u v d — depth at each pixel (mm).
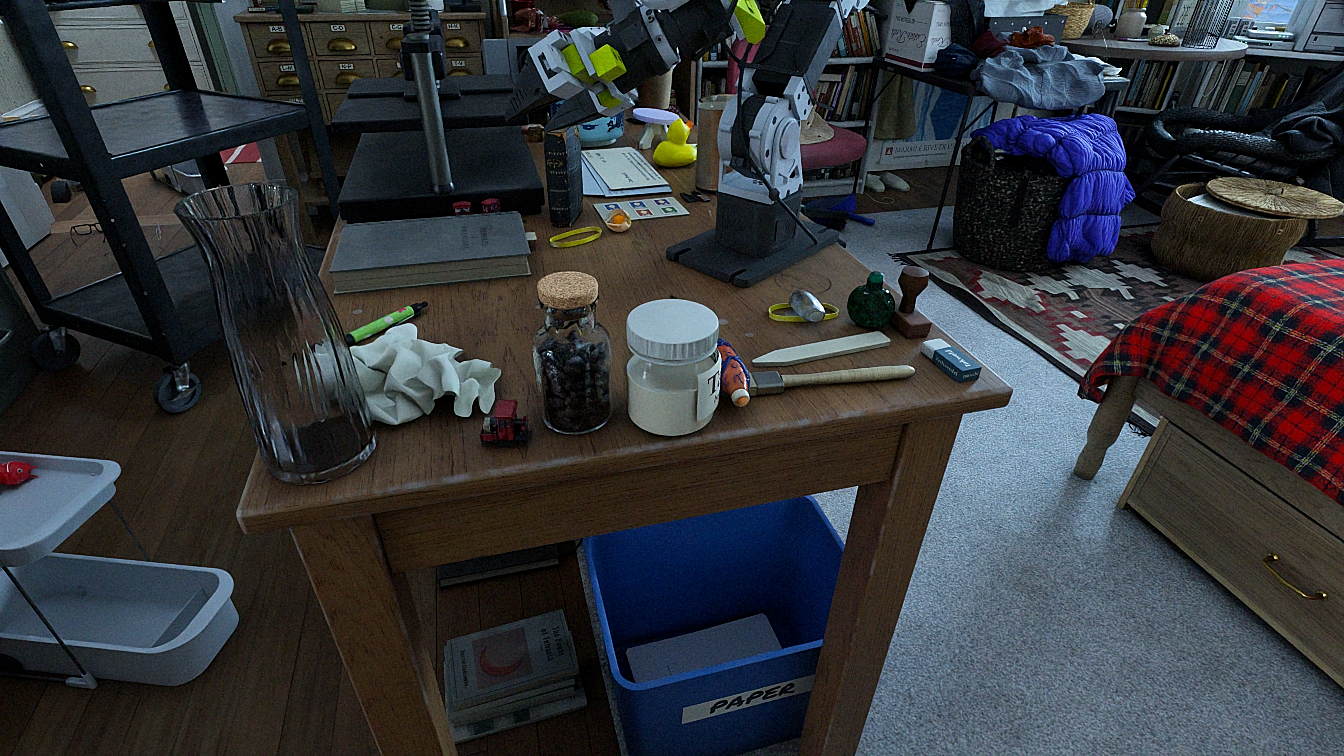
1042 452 1799
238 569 1440
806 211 2916
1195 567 1482
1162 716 1200
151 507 1585
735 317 732
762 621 1328
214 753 1124
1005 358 2188
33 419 1849
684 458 566
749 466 638
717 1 599
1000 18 2742
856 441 659
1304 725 1190
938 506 1624
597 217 971
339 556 556
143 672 1199
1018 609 1383
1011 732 1171
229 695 1208
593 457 541
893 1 3041
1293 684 1255
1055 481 1705
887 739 1157
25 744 1131
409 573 1439
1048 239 2623
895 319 713
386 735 696
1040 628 1346
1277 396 1257
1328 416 1184
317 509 496
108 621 1320
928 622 1353
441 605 1373
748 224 829
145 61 4134
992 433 1863
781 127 760
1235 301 1340
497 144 1130
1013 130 2522
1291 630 1291
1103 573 1464
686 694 957
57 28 3944
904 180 3720
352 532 547
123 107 2006
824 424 588
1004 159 2715
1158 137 3123
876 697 1220
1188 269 2697
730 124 772
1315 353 1209
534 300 757
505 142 1140
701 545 1219
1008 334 2318
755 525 1232
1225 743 1162
